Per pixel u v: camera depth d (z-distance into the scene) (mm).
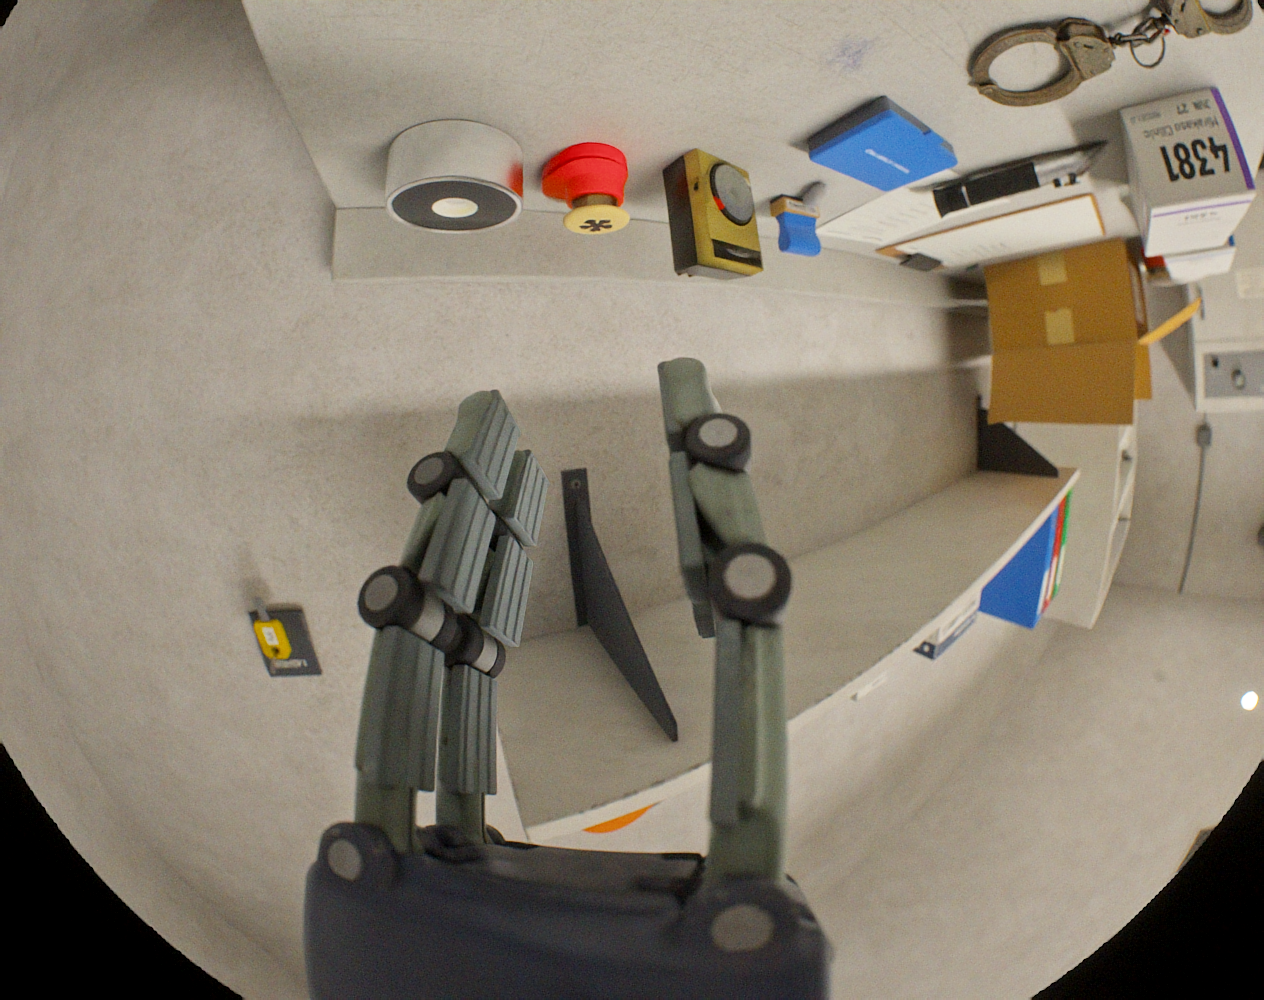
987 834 632
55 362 188
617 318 453
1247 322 689
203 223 274
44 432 176
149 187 240
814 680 294
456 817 62
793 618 397
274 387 310
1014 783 778
